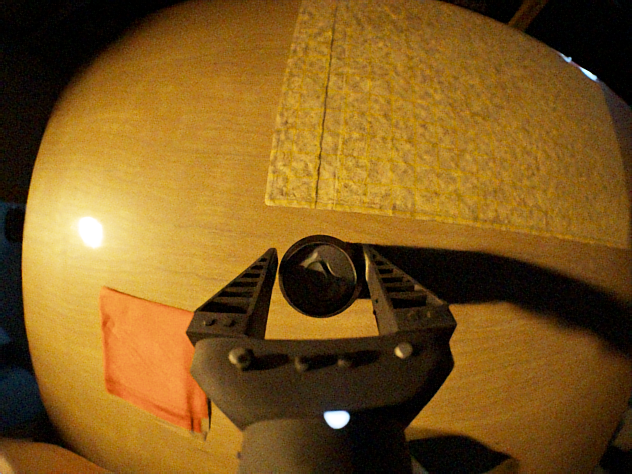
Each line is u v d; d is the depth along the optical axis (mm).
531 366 235
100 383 244
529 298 242
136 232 258
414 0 274
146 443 236
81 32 409
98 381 244
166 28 285
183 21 284
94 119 275
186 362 238
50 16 247
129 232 258
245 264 253
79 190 266
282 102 261
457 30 268
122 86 277
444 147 254
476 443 228
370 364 71
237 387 64
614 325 230
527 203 247
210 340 81
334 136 257
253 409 58
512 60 263
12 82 304
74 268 257
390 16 270
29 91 407
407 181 252
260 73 269
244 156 261
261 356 74
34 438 322
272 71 269
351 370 70
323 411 58
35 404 588
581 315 236
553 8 402
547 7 415
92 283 255
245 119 265
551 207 246
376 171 253
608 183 246
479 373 237
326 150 256
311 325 247
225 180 260
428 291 112
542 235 245
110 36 293
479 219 247
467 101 258
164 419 234
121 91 276
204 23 281
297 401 60
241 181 259
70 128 277
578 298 239
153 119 269
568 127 254
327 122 258
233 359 72
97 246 258
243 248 254
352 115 258
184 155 263
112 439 235
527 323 240
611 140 251
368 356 74
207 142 264
